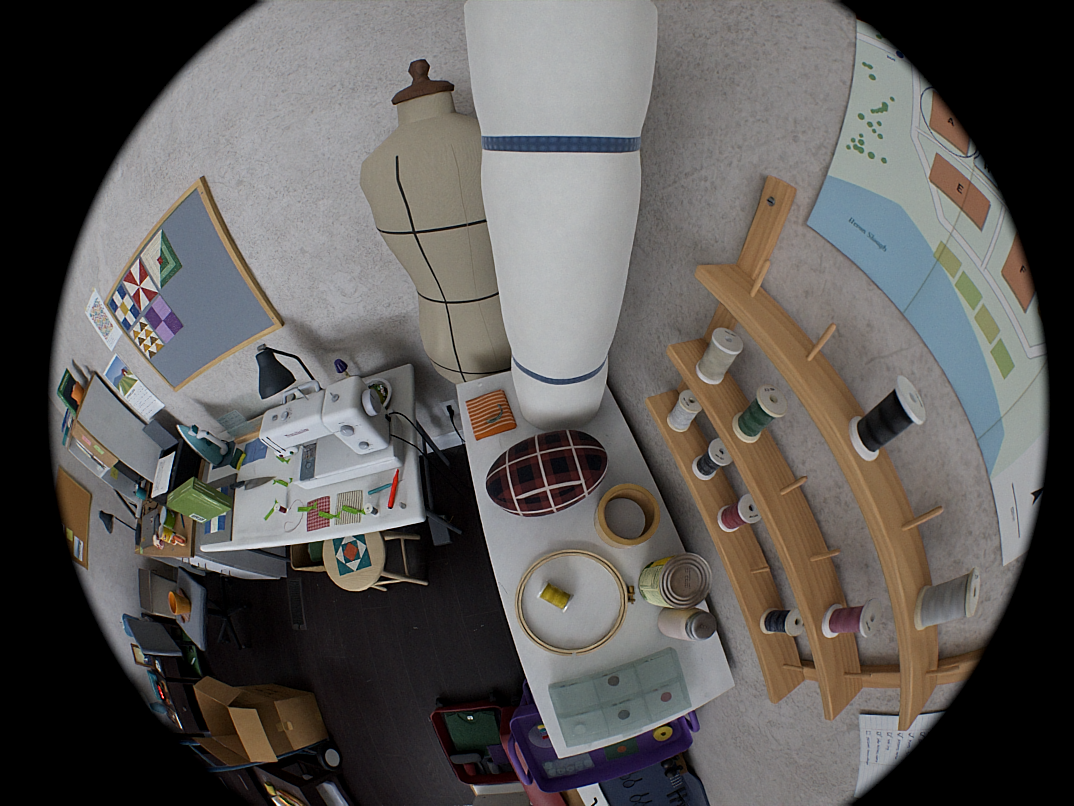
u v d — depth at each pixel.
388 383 0.957
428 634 1.117
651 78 0.134
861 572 0.130
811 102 0.070
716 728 0.345
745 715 0.258
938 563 0.056
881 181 0.062
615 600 0.385
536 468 0.416
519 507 0.412
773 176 0.137
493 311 0.638
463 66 0.361
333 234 0.602
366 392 0.660
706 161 0.197
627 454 0.518
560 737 0.259
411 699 0.902
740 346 0.222
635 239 0.373
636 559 0.418
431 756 0.704
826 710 0.080
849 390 0.136
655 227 0.320
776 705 0.194
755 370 0.242
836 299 0.137
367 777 0.507
